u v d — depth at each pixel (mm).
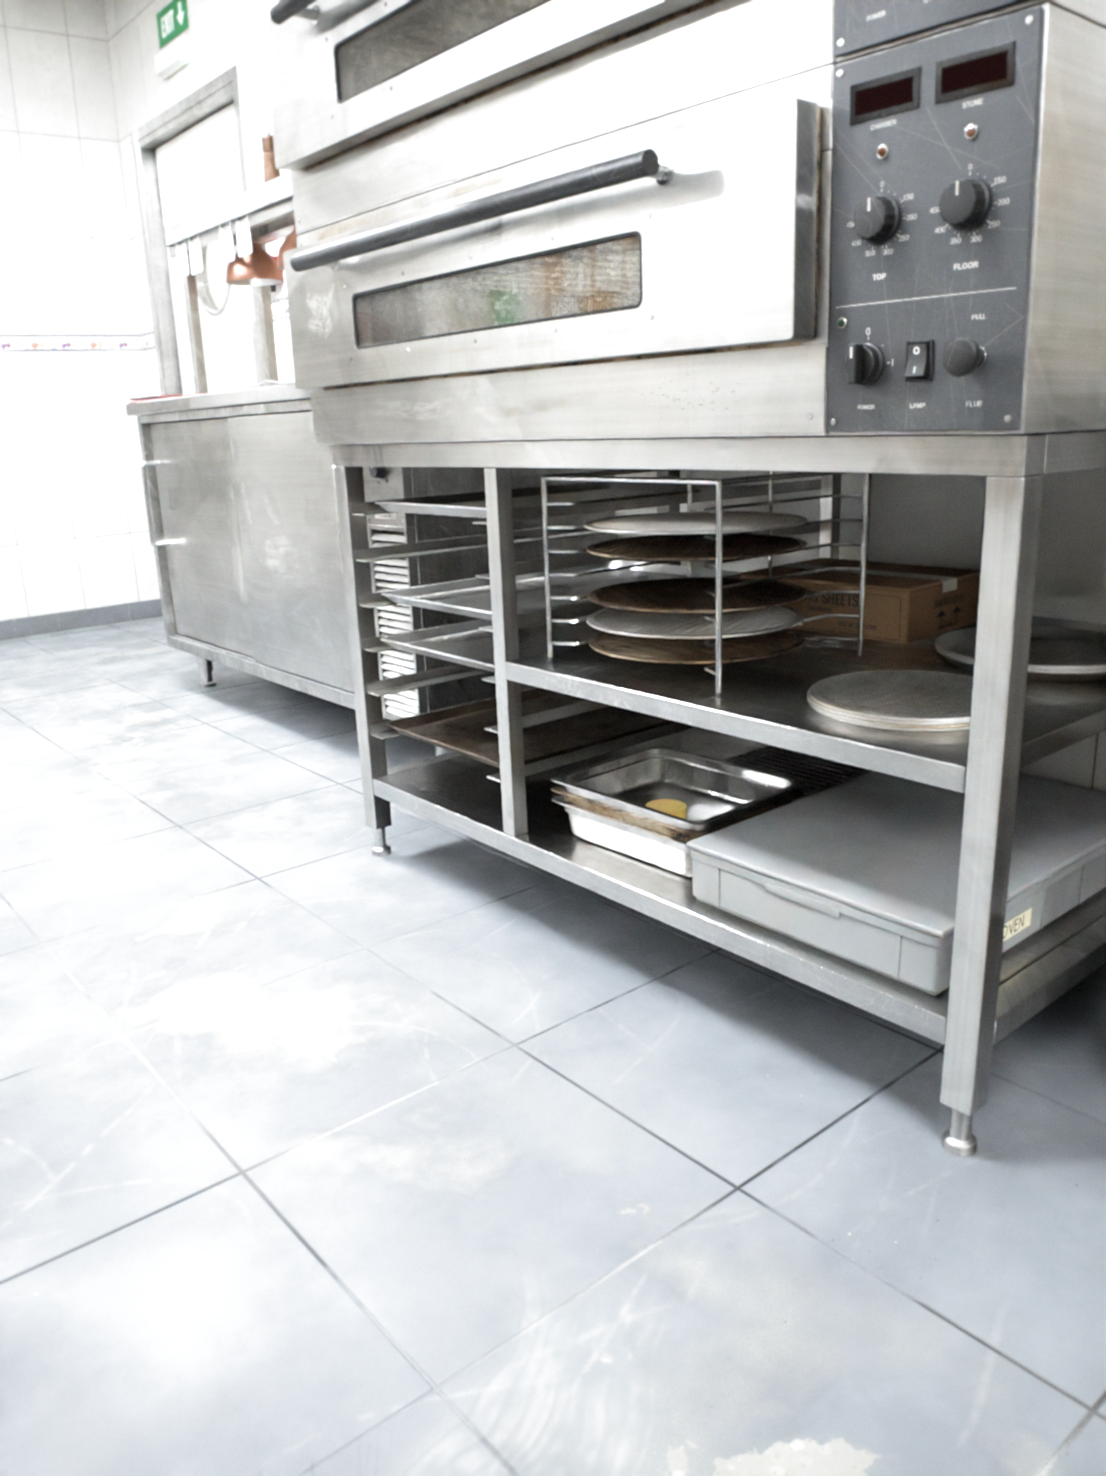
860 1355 998
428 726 2177
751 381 1219
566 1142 1323
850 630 1829
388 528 2483
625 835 1717
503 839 1858
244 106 3855
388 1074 1477
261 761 2905
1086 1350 988
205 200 4350
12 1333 1055
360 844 2301
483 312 2117
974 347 977
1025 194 942
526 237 1388
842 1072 1439
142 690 3776
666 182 1190
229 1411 964
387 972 1756
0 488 4748
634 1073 1458
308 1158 1310
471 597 2086
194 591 3524
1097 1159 1246
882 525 2235
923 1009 1261
